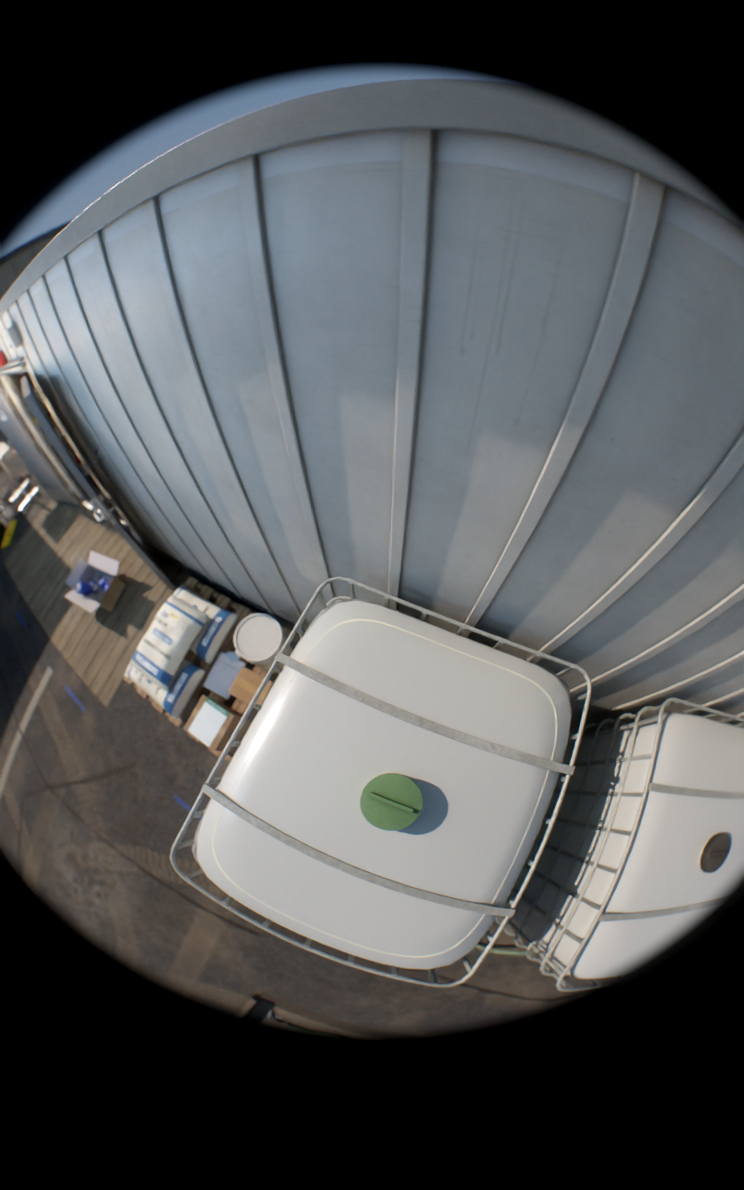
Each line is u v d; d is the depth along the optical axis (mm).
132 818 1516
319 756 832
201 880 1341
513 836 690
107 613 2432
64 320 736
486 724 882
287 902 573
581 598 845
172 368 788
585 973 325
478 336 462
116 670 2157
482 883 610
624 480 531
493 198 271
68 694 1971
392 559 1082
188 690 1935
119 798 1583
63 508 3168
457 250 359
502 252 336
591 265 292
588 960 362
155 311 626
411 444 693
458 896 590
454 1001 785
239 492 1168
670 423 402
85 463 1923
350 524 1049
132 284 560
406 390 591
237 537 1549
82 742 1768
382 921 548
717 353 272
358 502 945
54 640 2226
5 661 2000
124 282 557
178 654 1934
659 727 820
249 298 540
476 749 841
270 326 573
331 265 442
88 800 1503
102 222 331
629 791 791
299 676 972
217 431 929
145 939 877
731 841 463
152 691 1876
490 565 914
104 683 2081
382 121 174
